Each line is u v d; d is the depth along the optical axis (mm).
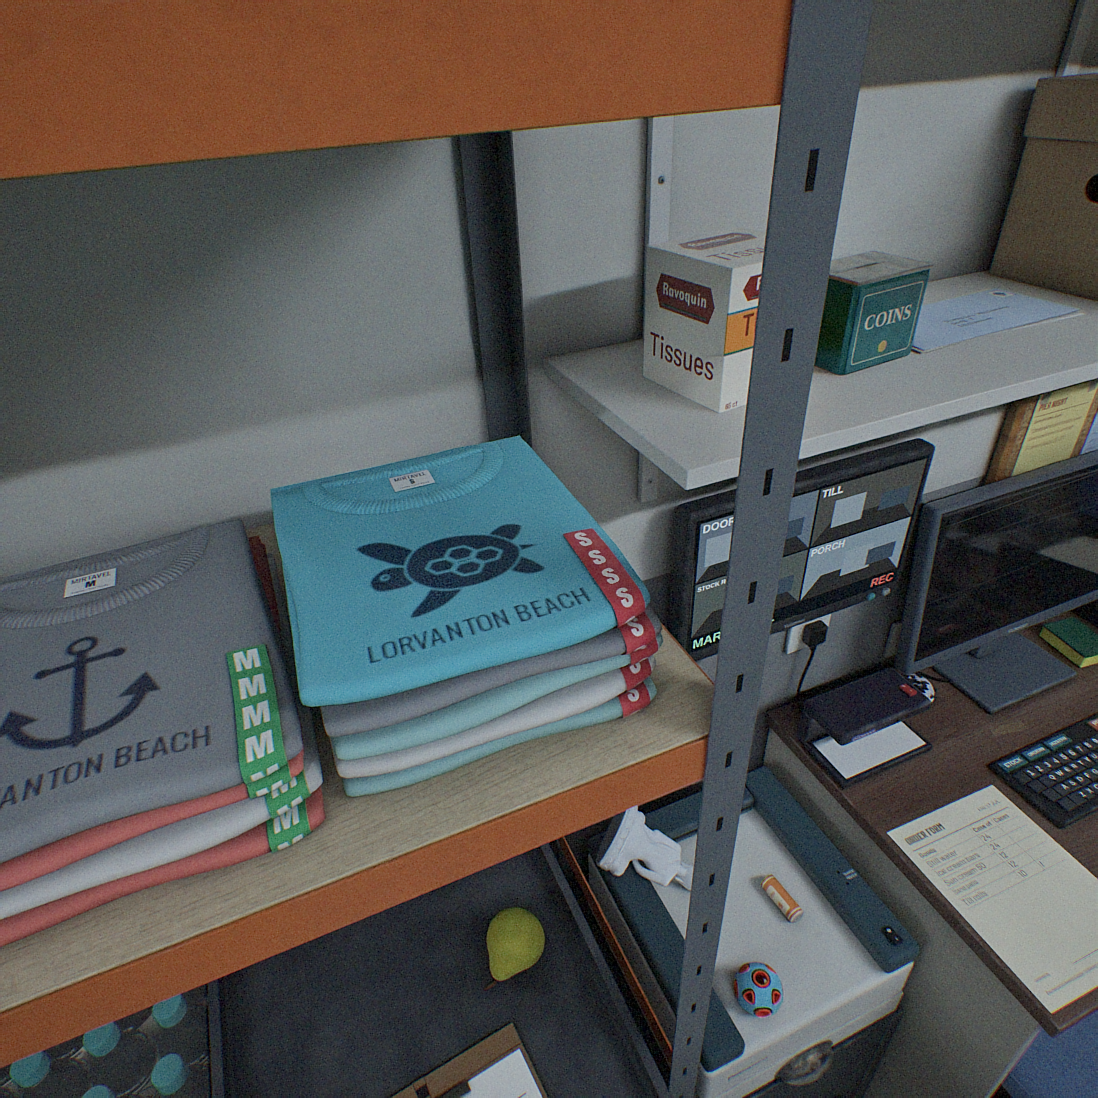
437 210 690
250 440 731
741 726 512
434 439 810
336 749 446
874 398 667
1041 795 1161
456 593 488
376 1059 816
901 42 788
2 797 394
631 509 975
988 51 835
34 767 409
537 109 261
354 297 701
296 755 427
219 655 480
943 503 1138
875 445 1101
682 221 794
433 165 669
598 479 928
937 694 1363
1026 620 1346
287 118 234
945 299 883
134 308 634
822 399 671
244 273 654
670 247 655
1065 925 1006
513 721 482
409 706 441
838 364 708
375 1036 836
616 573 497
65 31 203
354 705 442
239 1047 833
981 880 1064
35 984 392
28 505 681
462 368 780
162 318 646
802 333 356
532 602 477
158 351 658
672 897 1155
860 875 1216
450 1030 837
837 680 1399
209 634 499
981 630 1301
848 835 1218
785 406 376
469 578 501
